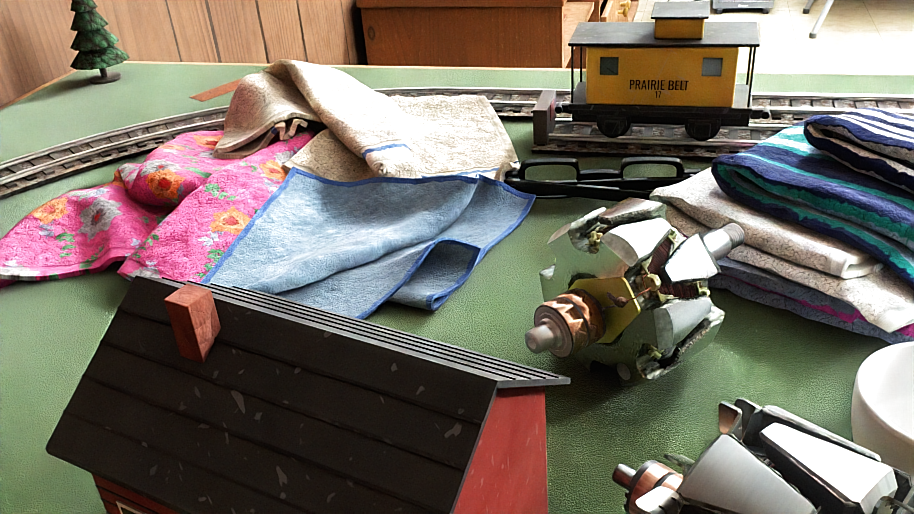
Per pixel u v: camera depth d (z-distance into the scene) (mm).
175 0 1233
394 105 701
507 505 318
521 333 488
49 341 516
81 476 413
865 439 366
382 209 607
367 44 1869
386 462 269
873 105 725
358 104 694
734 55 623
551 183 610
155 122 804
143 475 299
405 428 271
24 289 573
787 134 581
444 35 1811
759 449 283
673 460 269
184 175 621
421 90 830
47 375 487
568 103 707
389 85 880
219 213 588
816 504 257
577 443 408
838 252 465
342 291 533
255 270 559
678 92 648
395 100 784
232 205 595
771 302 490
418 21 1811
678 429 411
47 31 999
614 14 2543
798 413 415
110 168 742
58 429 321
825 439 275
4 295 568
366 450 273
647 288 395
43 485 410
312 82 706
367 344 289
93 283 573
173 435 302
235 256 564
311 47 1671
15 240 599
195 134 761
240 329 311
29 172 722
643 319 397
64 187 714
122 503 331
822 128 540
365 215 610
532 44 1770
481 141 724
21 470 420
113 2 1105
